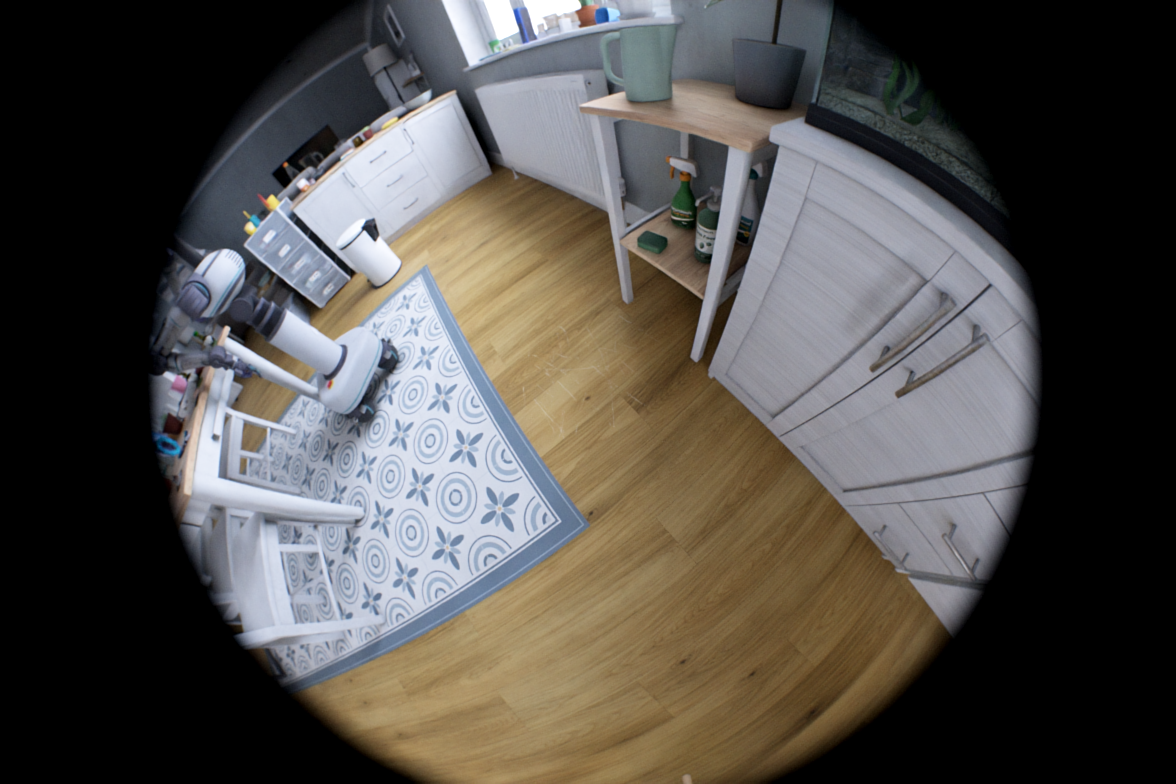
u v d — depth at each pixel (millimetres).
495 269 1377
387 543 840
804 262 350
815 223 291
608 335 1064
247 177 2123
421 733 450
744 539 678
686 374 938
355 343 992
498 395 1037
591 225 1391
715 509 735
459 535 825
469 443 972
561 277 1249
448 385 1105
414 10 900
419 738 436
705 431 843
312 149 2746
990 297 121
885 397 329
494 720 497
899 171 169
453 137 1601
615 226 775
